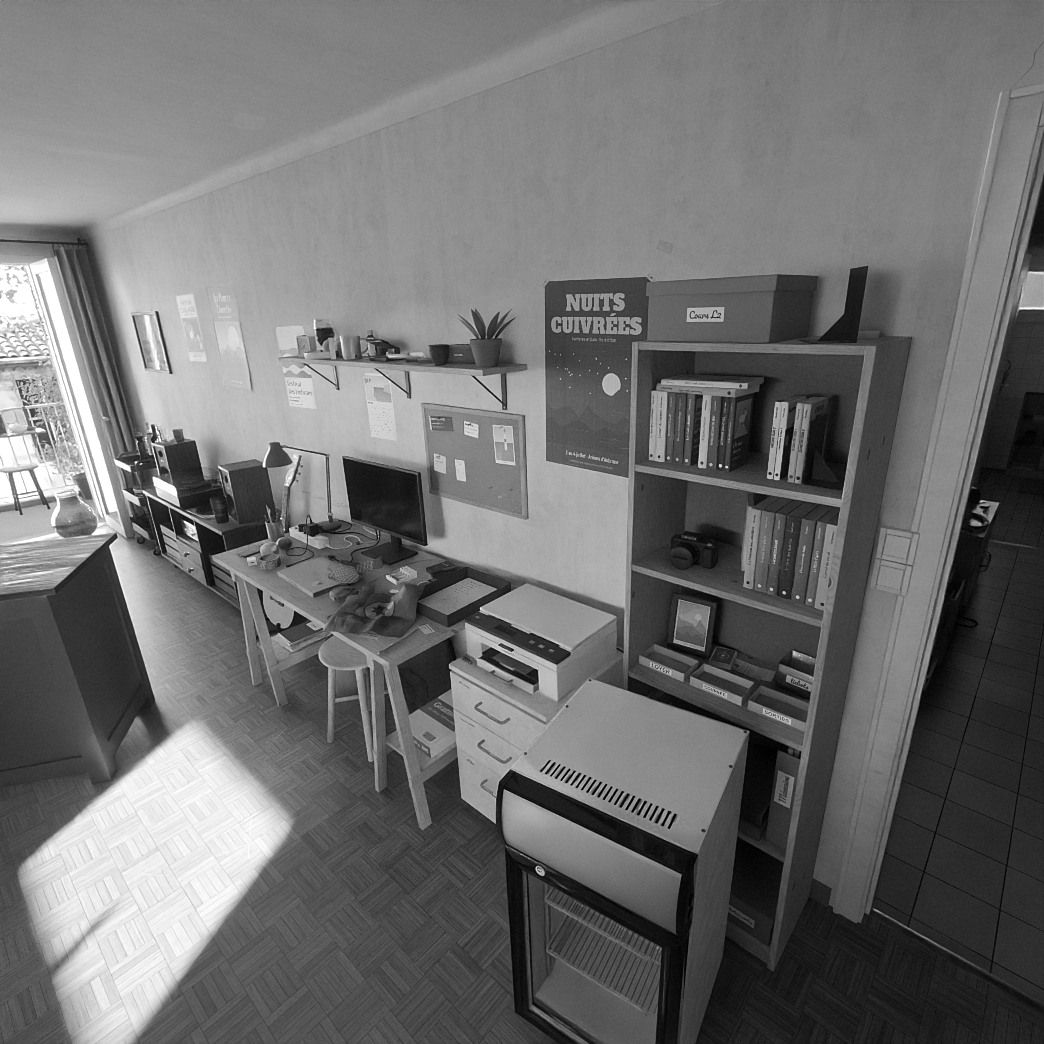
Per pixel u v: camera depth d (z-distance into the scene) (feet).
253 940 5.875
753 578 4.697
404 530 8.388
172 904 6.262
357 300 8.572
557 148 5.729
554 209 5.940
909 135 3.948
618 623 6.904
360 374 9.041
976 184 3.794
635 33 4.937
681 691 5.306
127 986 5.505
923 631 4.707
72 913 6.202
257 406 11.765
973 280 3.906
